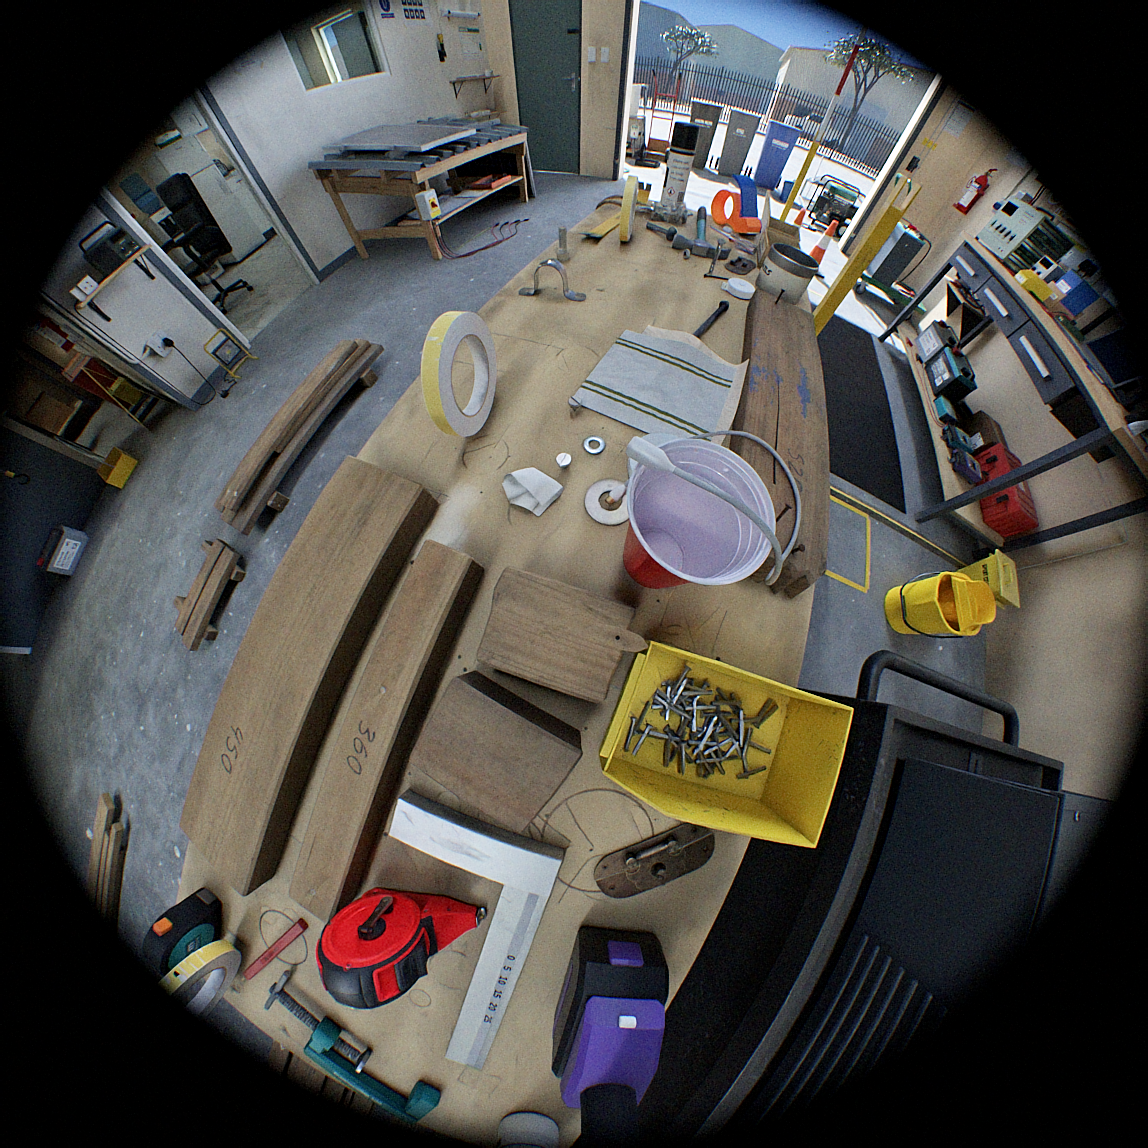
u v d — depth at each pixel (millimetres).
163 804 656
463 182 2044
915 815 150
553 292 402
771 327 338
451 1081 104
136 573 976
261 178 952
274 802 164
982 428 1019
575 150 2308
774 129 2147
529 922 168
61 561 864
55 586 903
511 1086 106
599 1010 107
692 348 344
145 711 773
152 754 718
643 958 141
